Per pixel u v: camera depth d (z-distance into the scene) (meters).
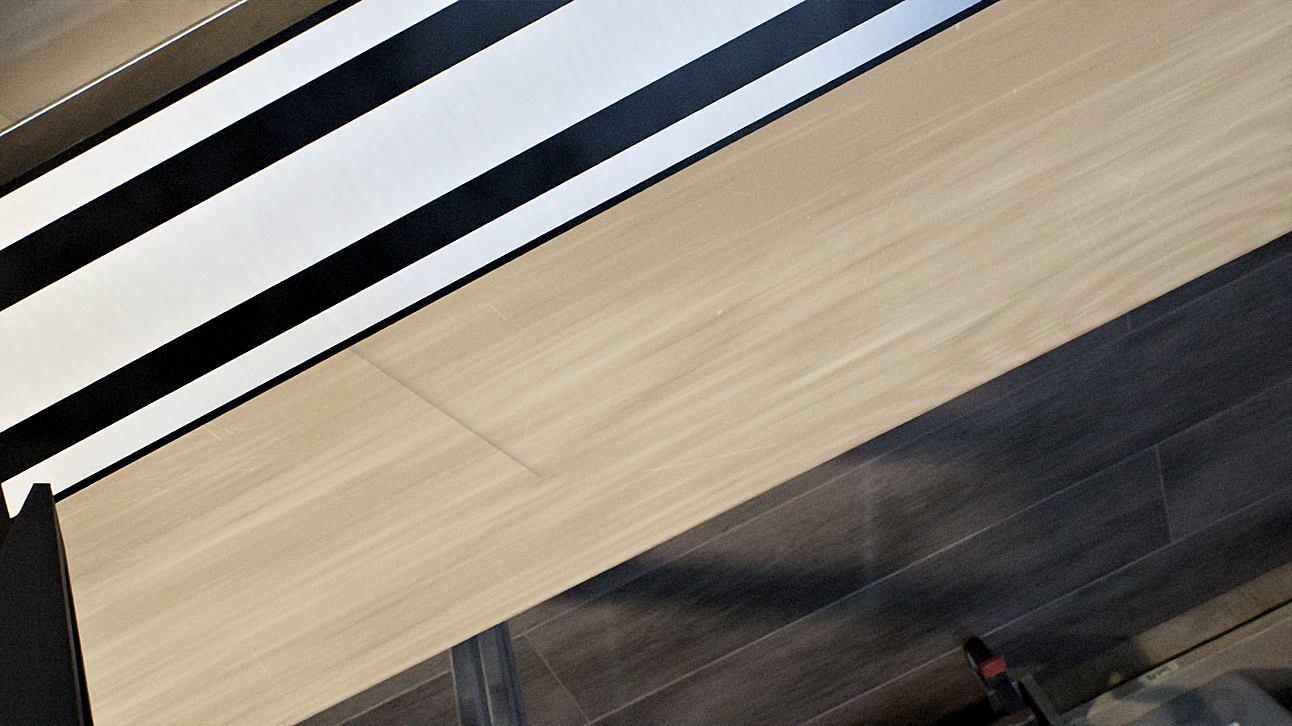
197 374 0.158
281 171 0.146
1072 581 1.465
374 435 0.211
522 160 0.153
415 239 0.155
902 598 1.403
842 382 0.231
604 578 1.264
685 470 0.234
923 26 0.157
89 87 0.162
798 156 0.201
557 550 0.237
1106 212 0.224
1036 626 1.497
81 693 0.102
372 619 0.235
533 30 0.144
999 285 0.227
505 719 0.782
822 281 0.217
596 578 1.261
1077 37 0.202
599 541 0.238
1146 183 0.223
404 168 0.150
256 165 0.145
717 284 0.211
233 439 0.204
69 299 0.148
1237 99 0.217
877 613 1.407
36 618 0.091
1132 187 0.222
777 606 1.356
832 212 0.209
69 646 0.089
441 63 0.144
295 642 0.233
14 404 0.154
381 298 0.159
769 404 0.230
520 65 0.146
